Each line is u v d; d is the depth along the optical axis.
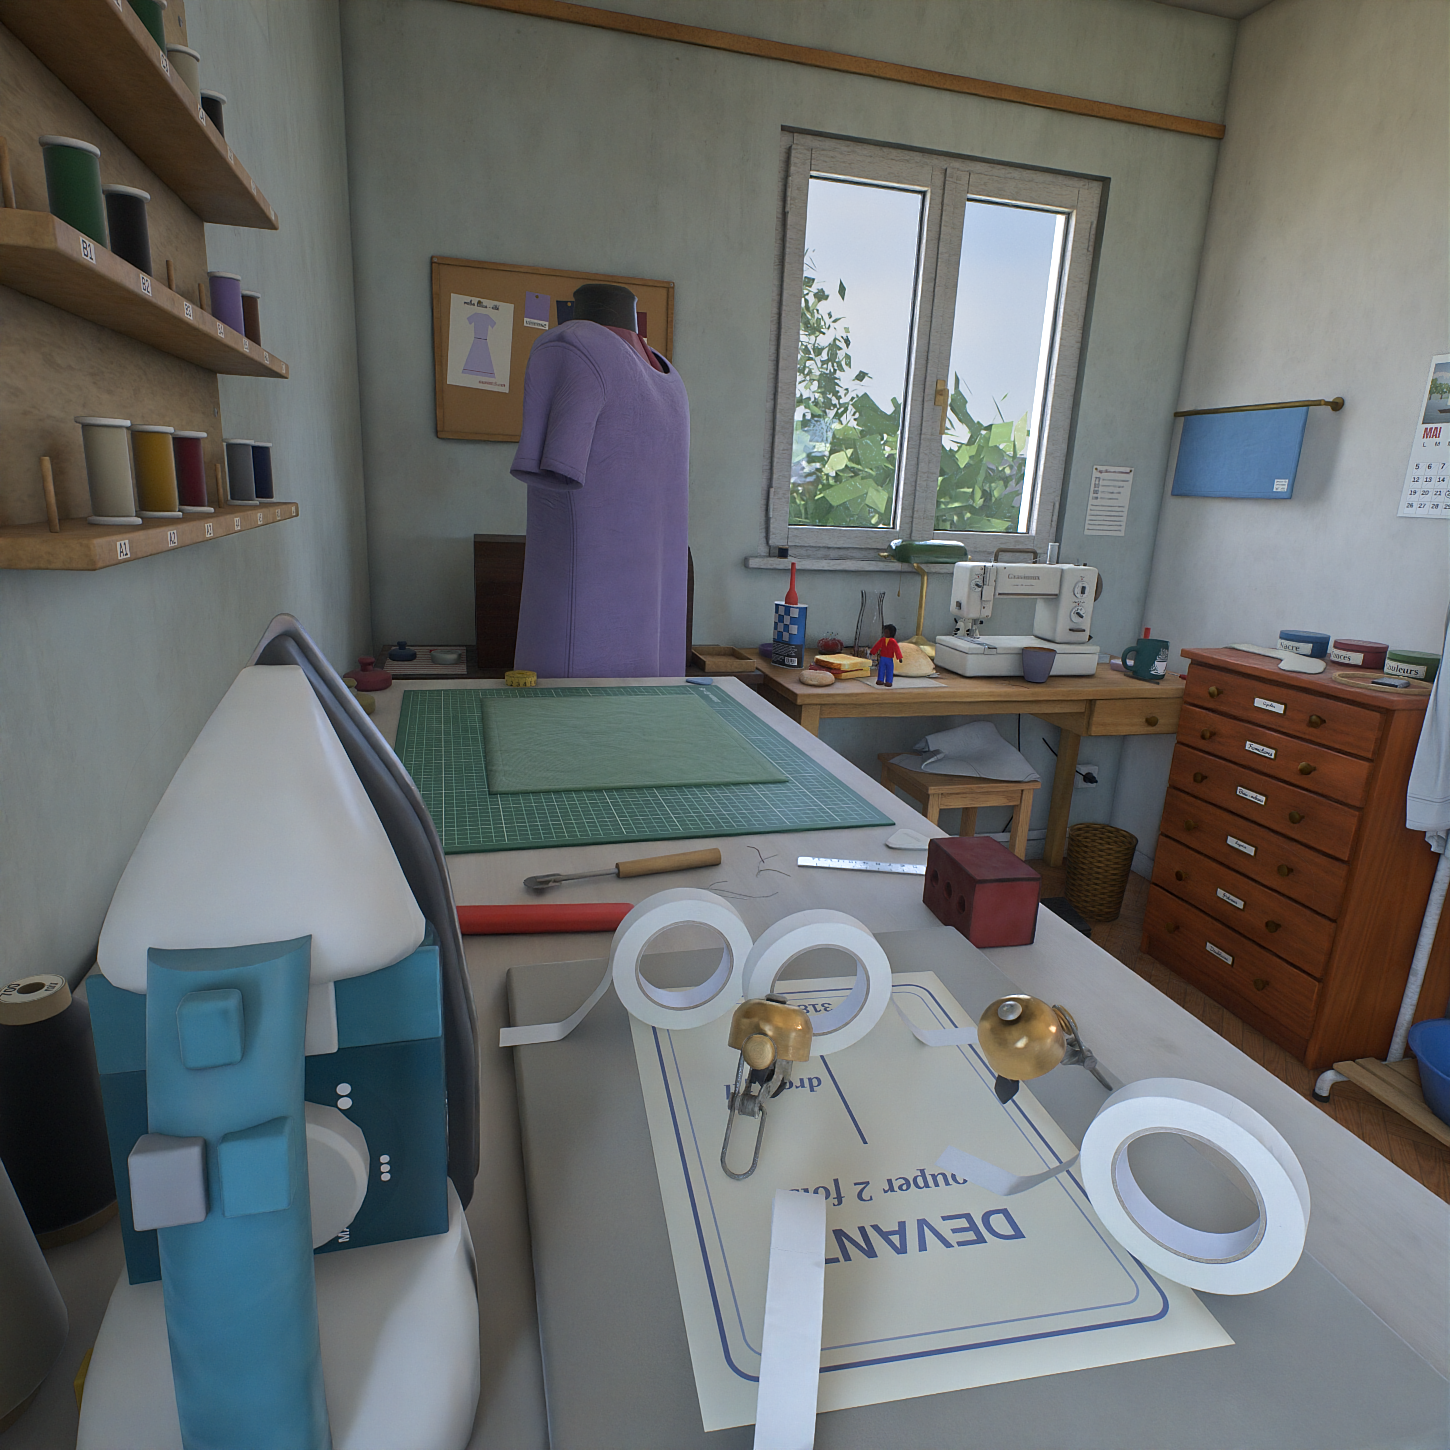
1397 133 2.203
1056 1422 0.295
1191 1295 0.345
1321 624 2.432
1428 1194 0.420
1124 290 2.751
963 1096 0.453
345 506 1.937
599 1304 0.330
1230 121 2.673
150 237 0.696
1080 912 2.754
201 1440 0.218
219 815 0.234
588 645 1.500
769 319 2.498
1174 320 2.820
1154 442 2.911
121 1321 0.266
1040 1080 0.469
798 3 2.319
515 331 2.328
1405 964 2.052
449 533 2.421
